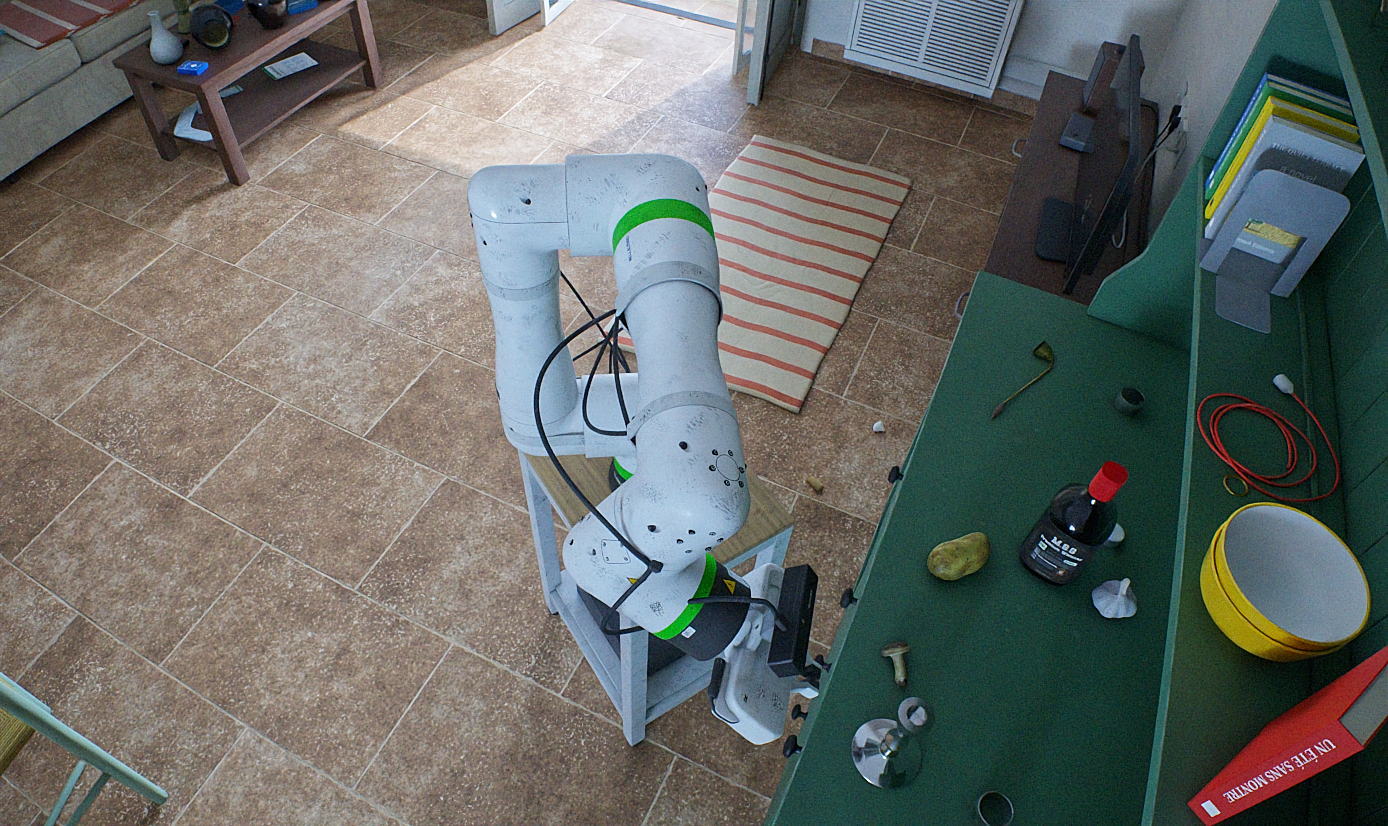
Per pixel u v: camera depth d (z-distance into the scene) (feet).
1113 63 8.866
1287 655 2.121
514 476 7.636
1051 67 11.499
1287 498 2.673
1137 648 3.653
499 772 5.957
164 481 7.435
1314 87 3.595
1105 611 3.682
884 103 12.197
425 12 13.629
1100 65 9.011
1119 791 3.239
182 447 7.691
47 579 6.725
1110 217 6.345
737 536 4.648
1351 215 3.370
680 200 3.087
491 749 6.061
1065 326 5.001
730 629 2.757
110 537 7.028
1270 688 2.250
